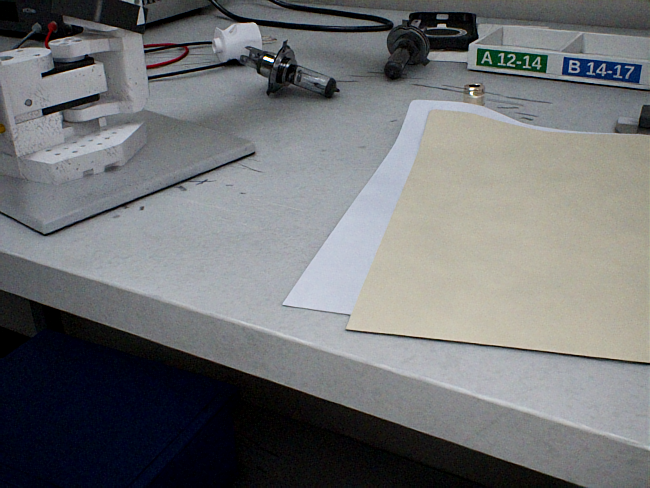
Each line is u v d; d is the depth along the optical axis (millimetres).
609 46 752
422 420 334
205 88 714
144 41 890
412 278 393
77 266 418
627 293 375
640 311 360
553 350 335
